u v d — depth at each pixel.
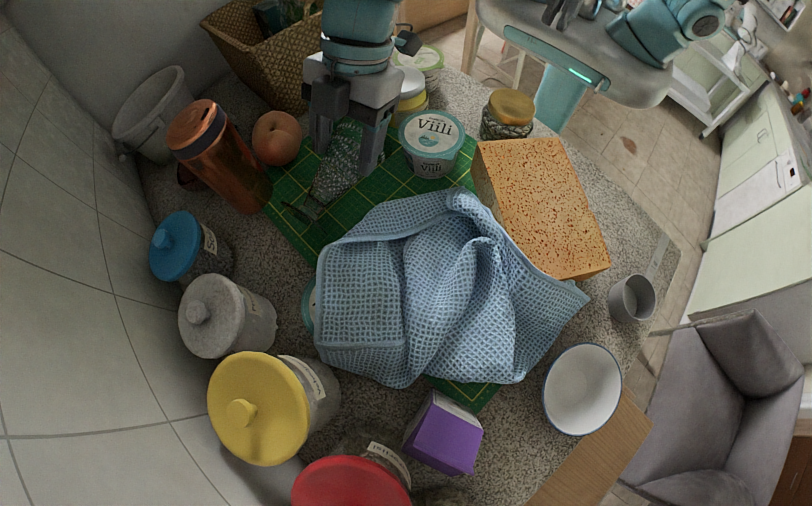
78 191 0.192
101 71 0.251
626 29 0.365
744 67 1.075
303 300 0.282
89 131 0.263
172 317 0.273
